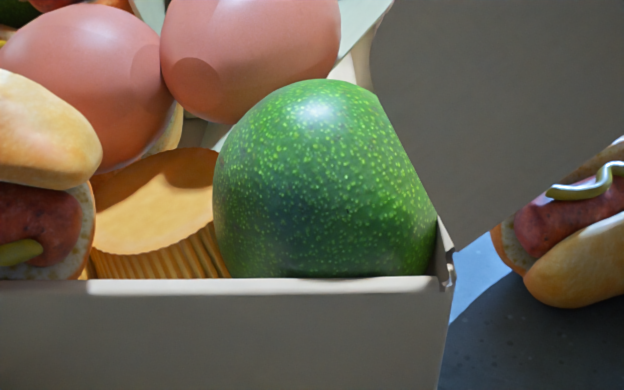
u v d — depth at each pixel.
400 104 0.264
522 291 0.396
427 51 0.255
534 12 0.250
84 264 0.293
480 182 0.280
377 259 0.289
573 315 0.387
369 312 0.289
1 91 0.271
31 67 0.341
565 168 0.280
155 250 0.322
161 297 0.280
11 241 0.273
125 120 0.343
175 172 0.352
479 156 0.275
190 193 0.340
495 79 0.261
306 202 0.282
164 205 0.339
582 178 0.391
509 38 0.254
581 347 0.374
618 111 0.270
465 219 0.288
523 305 0.390
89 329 0.286
